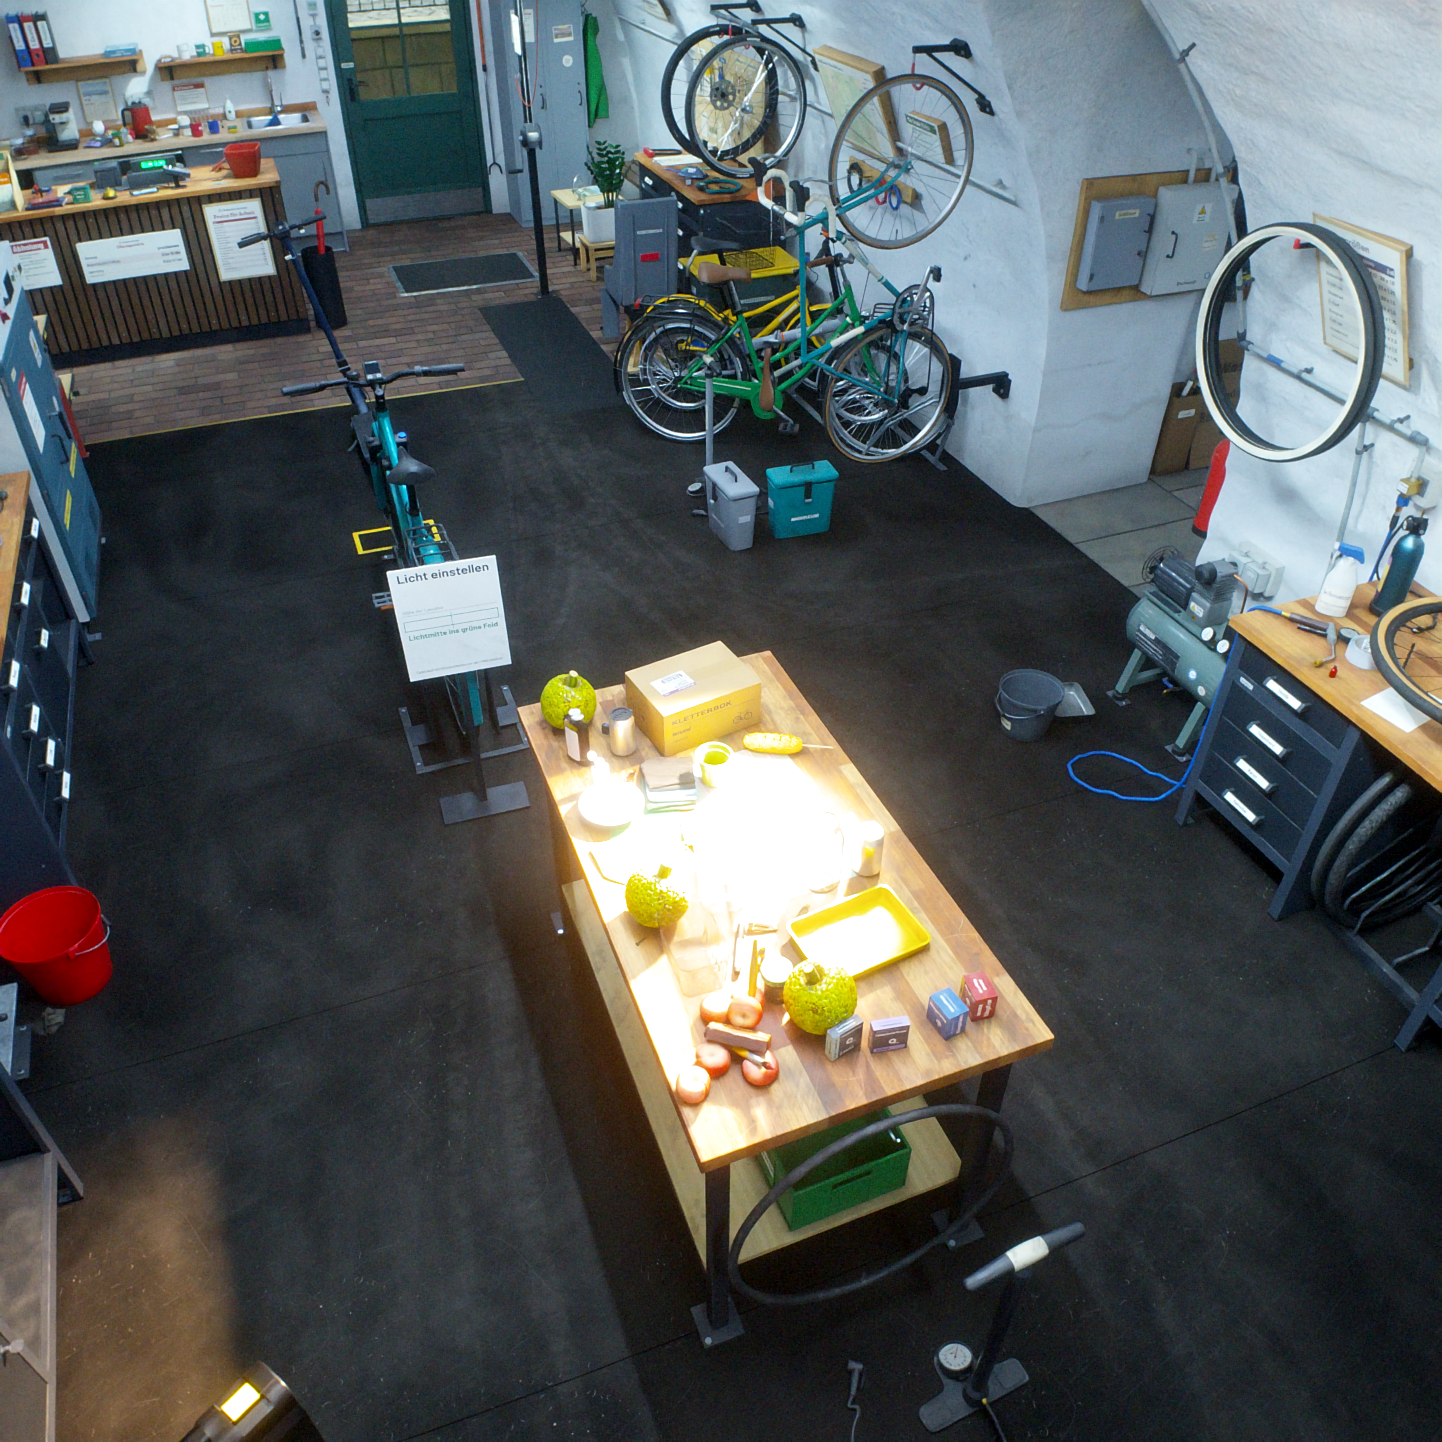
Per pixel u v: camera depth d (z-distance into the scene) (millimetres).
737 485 5304
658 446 6321
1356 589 3605
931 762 4259
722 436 6415
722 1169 2255
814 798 2865
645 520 5687
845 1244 2855
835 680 4657
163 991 3464
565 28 8629
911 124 5402
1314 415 3862
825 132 6512
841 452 5486
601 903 2599
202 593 5166
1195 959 3542
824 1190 2598
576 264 8645
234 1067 3258
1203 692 4099
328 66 8627
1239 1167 3004
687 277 6883
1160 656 4272
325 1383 2601
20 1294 2522
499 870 3840
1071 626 4946
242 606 5084
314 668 4728
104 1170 3008
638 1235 2875
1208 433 6014
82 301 6982
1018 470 5684
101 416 6624
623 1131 3095
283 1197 2956
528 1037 3327
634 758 2990
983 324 5665
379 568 5332
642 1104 2943
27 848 3528
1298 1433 2487
